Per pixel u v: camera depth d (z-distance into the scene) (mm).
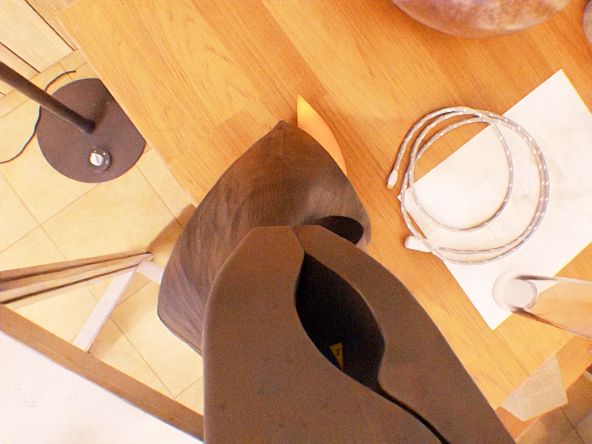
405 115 444
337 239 137
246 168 265
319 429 70
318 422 72
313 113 391
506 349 450
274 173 250
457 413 76
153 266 973
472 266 448
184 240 272
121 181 1101
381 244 434
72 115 929
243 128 417
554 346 460
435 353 89
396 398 78
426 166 445
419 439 71
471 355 444
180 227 1119
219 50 417
